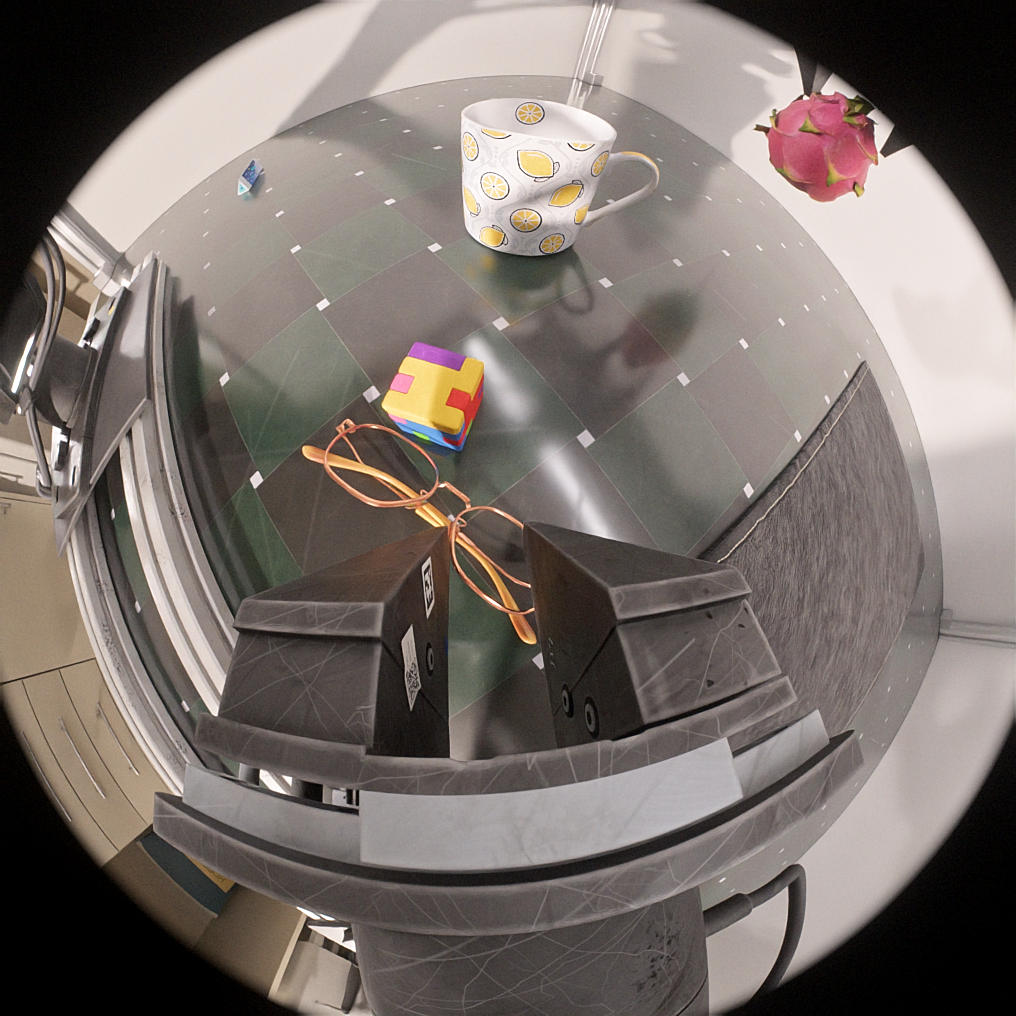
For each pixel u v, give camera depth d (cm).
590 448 15.5
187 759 10.3
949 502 18.6
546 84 20.8
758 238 19.5
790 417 17.3
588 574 5.2
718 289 17.6
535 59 17.3
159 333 12.7
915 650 19.0
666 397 16.2
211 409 13.6
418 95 18.1
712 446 16.2
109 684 8.2
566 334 15.9
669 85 15.7
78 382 6.9
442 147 16.8
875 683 16.8
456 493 13.5
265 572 13.4
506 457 15.0
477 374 11.9
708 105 15.4
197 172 12.1
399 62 12.5
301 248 14.9
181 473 13.1
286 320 14.4
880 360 21.1
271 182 15.1
